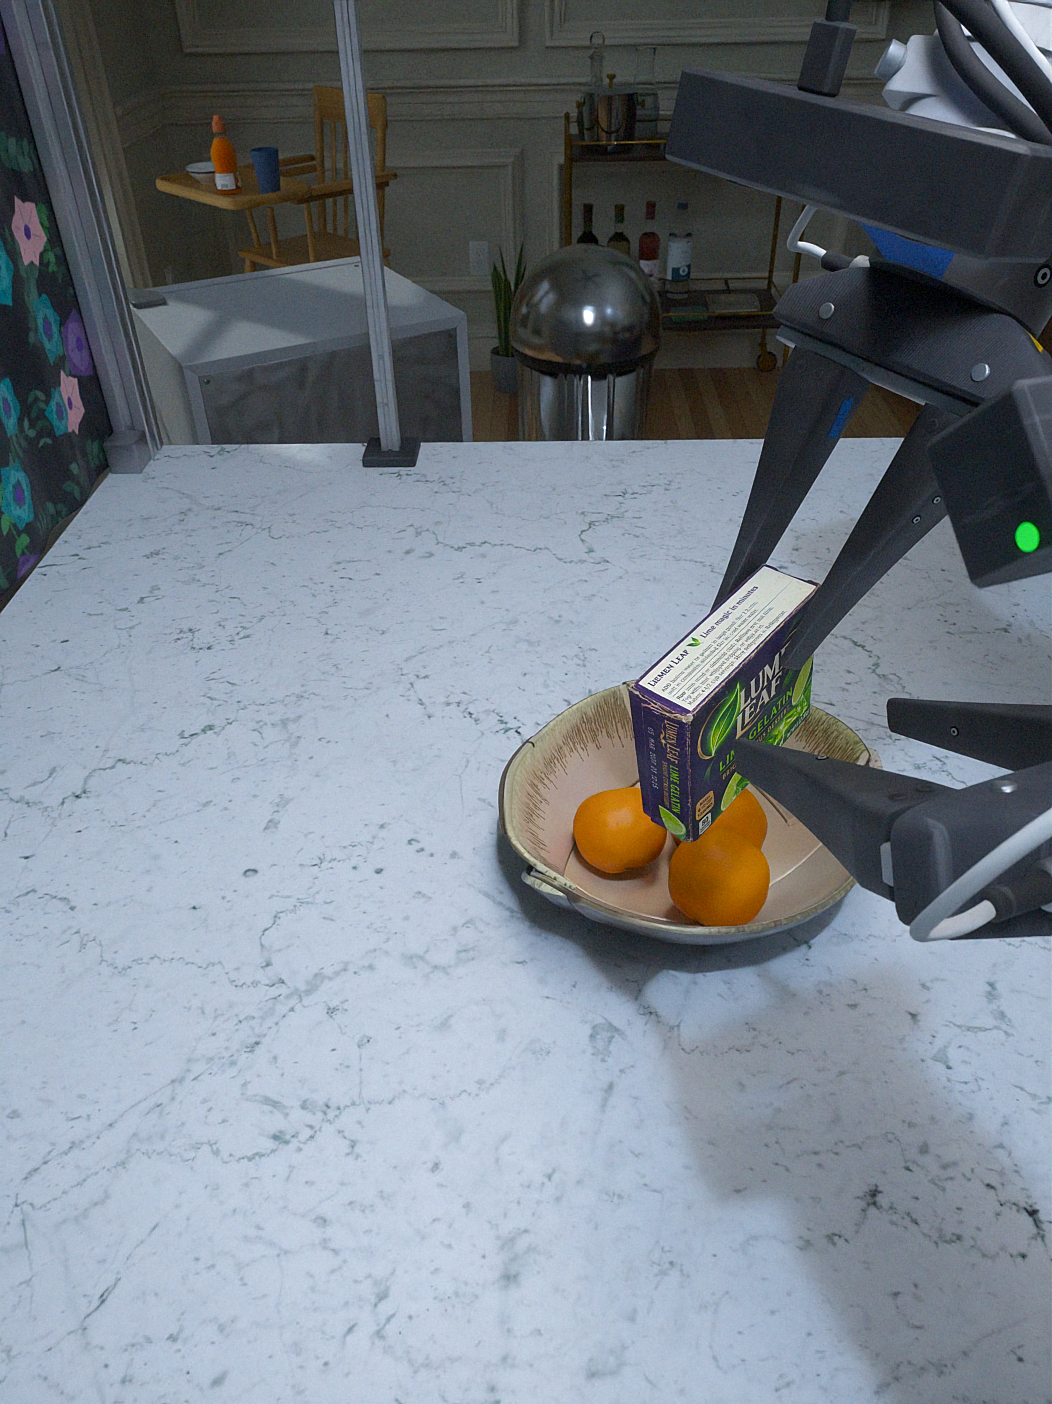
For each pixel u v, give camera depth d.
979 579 0.196
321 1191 0.524
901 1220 0.507
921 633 0.910
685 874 0.607
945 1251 0.495
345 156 3.268
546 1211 0.514
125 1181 0.530
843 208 0.293
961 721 0.340
